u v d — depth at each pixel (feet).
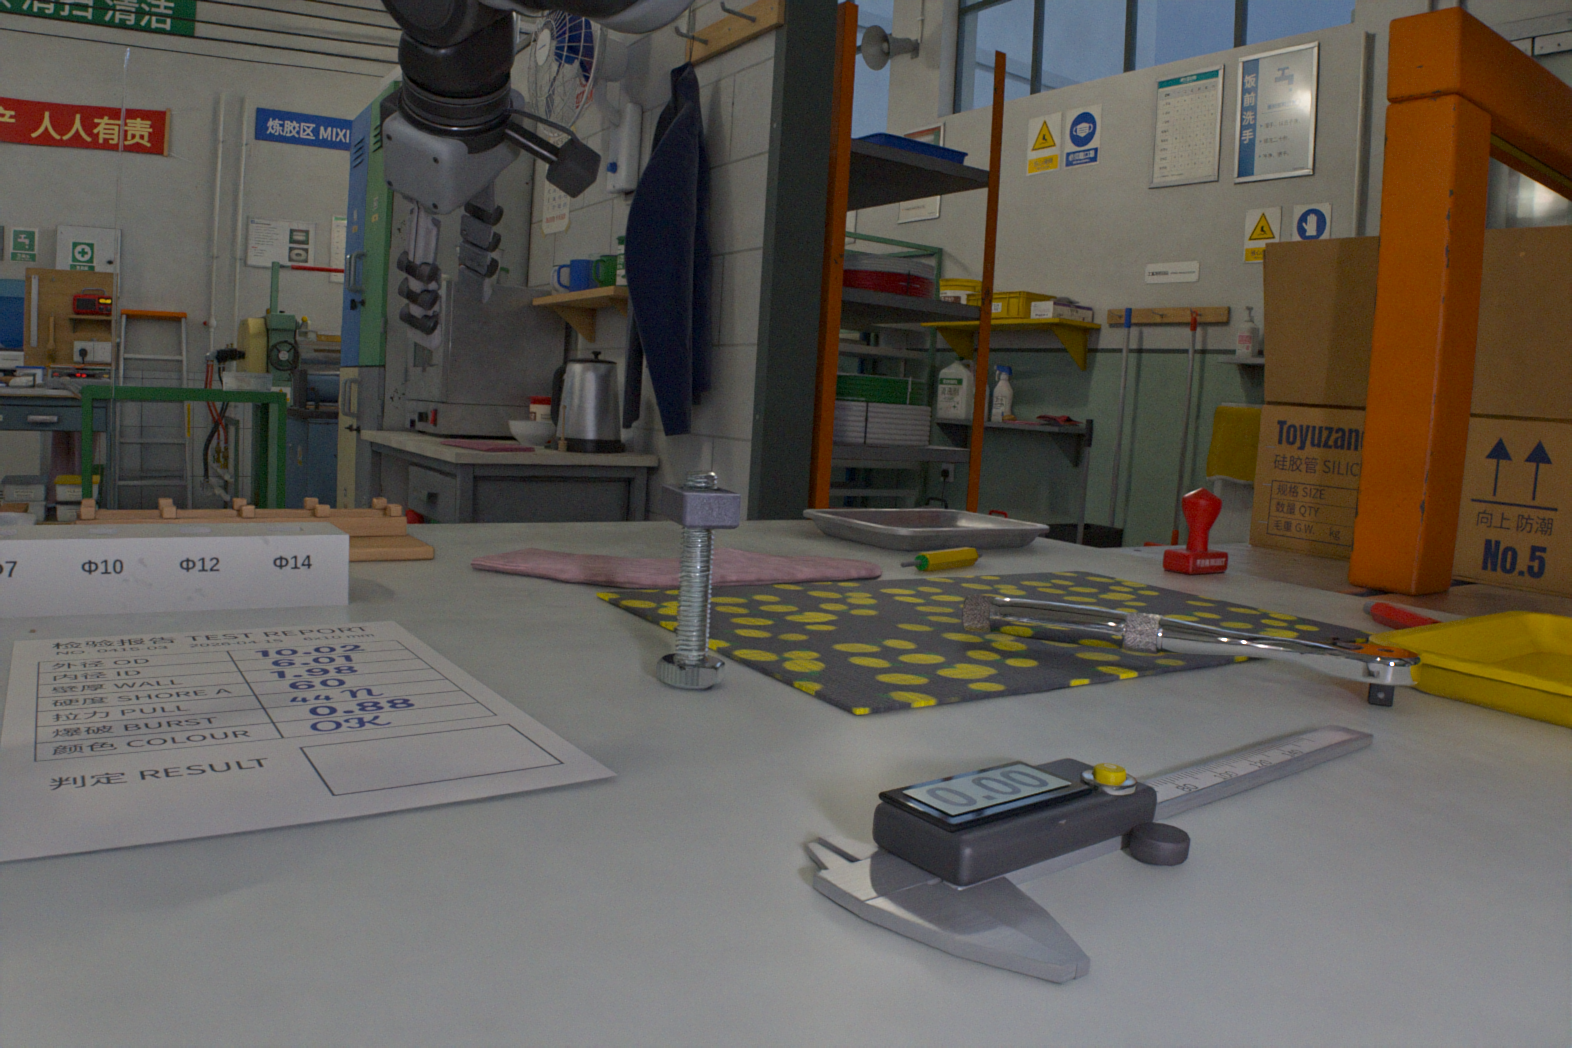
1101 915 0.722
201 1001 0.542
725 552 2.129
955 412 16.425
